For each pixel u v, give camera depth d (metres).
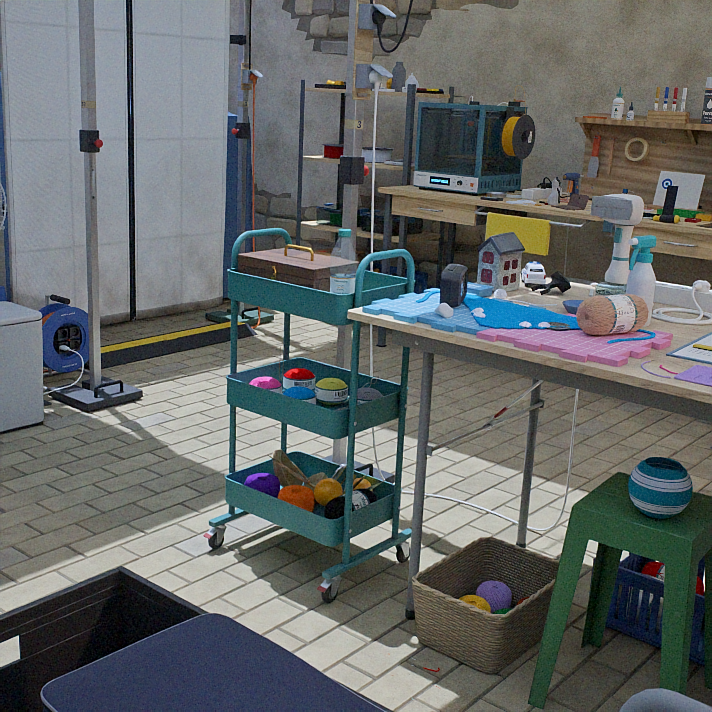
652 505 1.858
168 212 4.753
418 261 5.546
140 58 4.454
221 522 2.653
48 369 4.118
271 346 4.768
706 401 1.684
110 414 3.700
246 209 5.542
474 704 2.045
